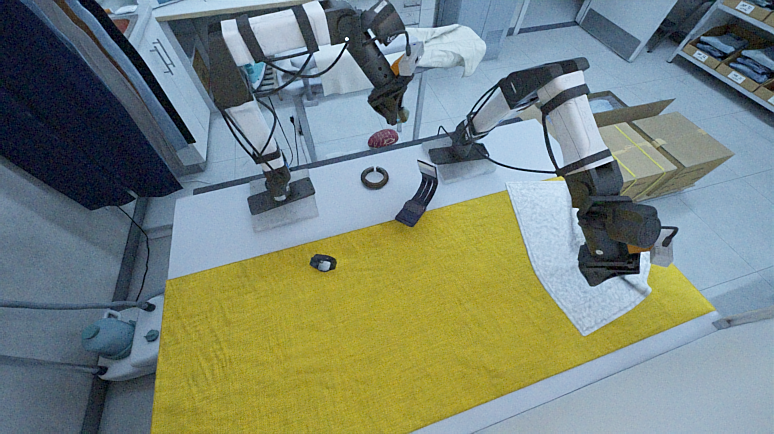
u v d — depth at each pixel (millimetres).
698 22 2853
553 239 799
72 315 1268
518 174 940
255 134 645
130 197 1404
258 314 694
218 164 2142
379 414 582
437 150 963
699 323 677
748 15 2311
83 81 954
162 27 1908
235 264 767
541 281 731
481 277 743
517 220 837
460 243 798
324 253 783
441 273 750
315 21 501
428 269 756
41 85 930
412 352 645
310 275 748
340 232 821
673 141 1732
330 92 1171
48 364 1027
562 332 667
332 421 576
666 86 2670
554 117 549
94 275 1425
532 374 620
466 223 834
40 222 1223
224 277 746
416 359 637
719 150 1689
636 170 1602
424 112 2468
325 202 881
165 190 1413
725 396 301
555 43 3122
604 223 534
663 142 1721
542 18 3460
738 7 2354
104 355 1241
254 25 487
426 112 2468
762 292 1580
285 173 758
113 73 1093
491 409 586
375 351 647
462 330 671
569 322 679
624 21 2855
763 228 1809
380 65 599
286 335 667
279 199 833
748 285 1603
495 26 2642
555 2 3718
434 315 690
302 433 565
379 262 768
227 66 496
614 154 1673
